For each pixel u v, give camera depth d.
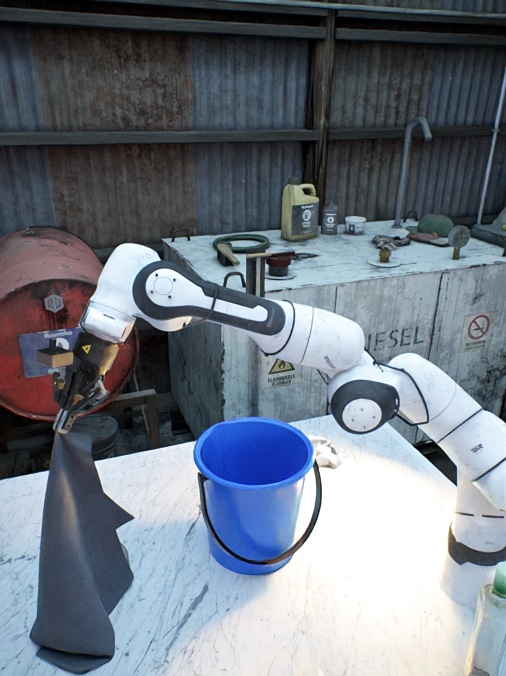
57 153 2.859
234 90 3.073
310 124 3.205
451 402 1.042
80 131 2.866
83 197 2.976
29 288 2.010
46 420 2.206
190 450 1.715
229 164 3.210
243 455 1.414
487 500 1.161
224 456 1.393
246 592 1.240
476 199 3.969
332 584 1.263
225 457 1.393
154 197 3.115
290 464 1.377
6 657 1.098
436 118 3.606
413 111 3.517
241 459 1.417
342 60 3.223
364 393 0.985
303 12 2.895
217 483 1.169
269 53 3.059
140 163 3.025
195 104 3.028
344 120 3.382
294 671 1.077
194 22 2.722
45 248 2.395
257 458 1.420
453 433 1.056
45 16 2.493
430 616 1.193
